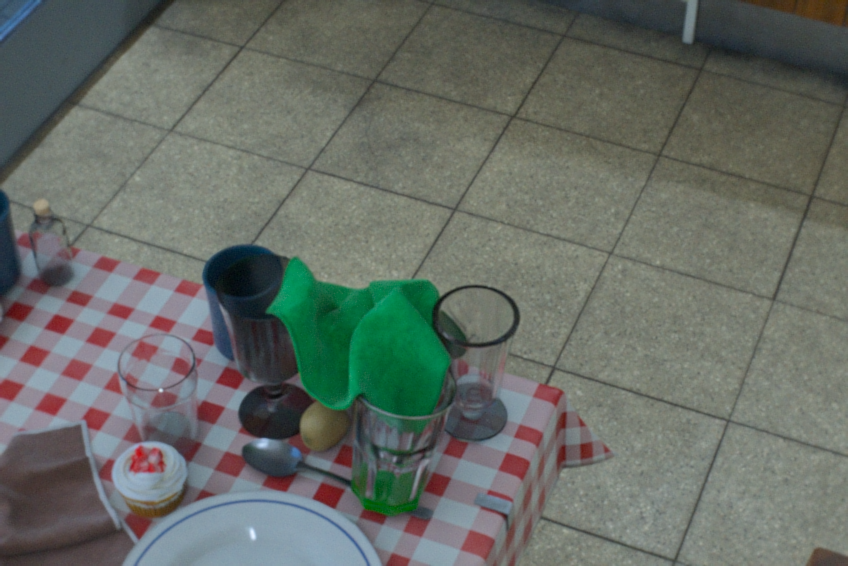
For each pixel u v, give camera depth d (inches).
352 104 120.75
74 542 54.41
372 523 55.52
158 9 130.00
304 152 116.56
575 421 61.67
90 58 122.30
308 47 126.11
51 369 60.69
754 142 117.81
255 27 128.08
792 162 116.17
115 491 56.44
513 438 58.37
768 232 110.58
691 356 101.94
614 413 98.43
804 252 109.15
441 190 113.55
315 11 129.76
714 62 125.03
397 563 54.30
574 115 119.95
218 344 60.24
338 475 56.50
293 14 129.45
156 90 121.99
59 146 117.04
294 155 116.31
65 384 60.14
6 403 59.41
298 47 126.11
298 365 53.35
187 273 107.24
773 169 115.57
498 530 55.52
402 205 112.38
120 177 114.48
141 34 127.40
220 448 57.93
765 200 113.05
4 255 61.93
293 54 125.42
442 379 54.10
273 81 122.83
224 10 129.85
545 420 59.09
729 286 106.65
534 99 121.35
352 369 53.23
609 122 119.37
